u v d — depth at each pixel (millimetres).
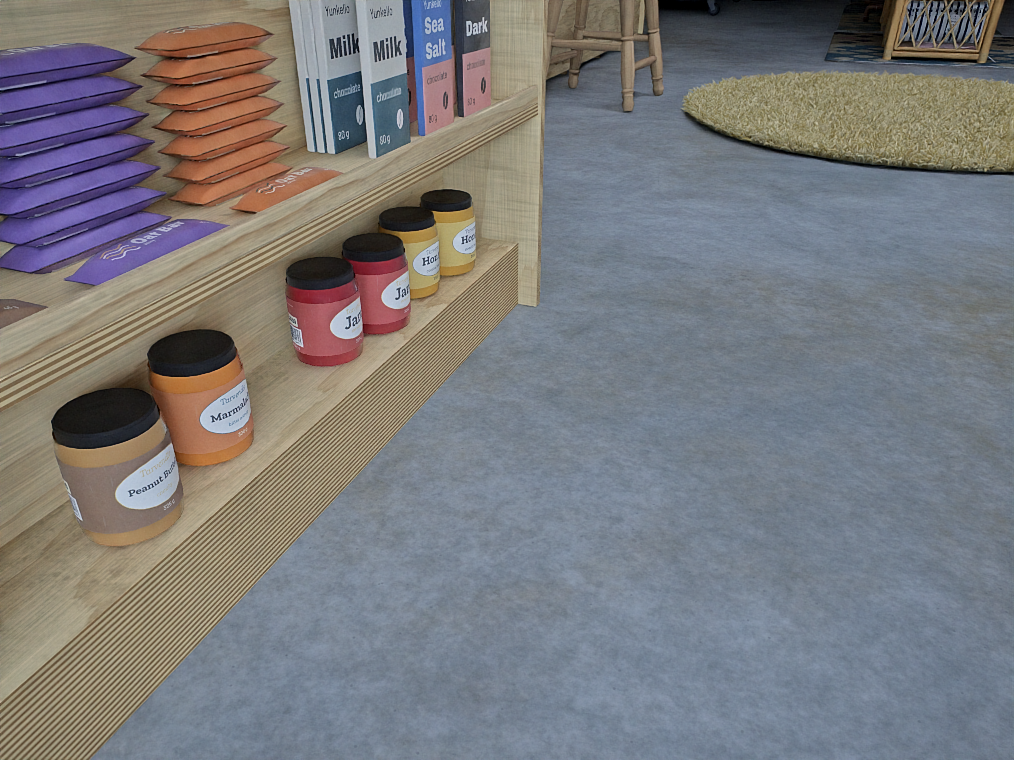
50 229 522
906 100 2411
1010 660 636
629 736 572
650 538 756
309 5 752
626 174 1878
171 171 646
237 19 721
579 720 582
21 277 525
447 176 1169
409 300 912
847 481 837
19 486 600
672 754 560
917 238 1495
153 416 576
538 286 1208
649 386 1007
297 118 827
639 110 2536
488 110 919
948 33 3344
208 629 650
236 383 666
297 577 708
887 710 594
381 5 757
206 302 749
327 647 639
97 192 551
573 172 1891
